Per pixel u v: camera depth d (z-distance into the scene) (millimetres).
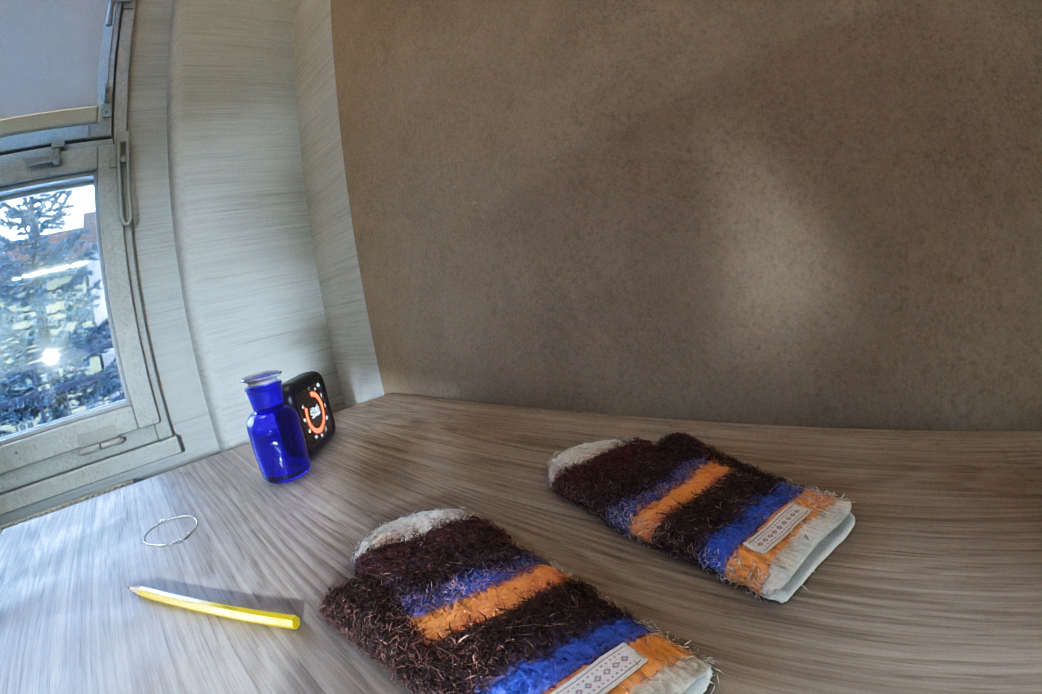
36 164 469
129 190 614
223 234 746
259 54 759
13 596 183
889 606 142
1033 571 110
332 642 192
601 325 489
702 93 356
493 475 380
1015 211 206
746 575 184
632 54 386
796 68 296
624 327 471
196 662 167
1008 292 223
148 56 632
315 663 176
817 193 317
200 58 662
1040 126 170
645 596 202
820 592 168
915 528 182
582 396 527
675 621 180
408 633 180
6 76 363
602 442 375
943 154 237
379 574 232
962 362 260
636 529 247
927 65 222
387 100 637
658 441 358
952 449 237
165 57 662
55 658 139
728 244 380
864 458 270
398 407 658
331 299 883
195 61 656
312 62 770
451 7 512
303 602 226
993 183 214
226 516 346
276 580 249
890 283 293
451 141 569
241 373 778
